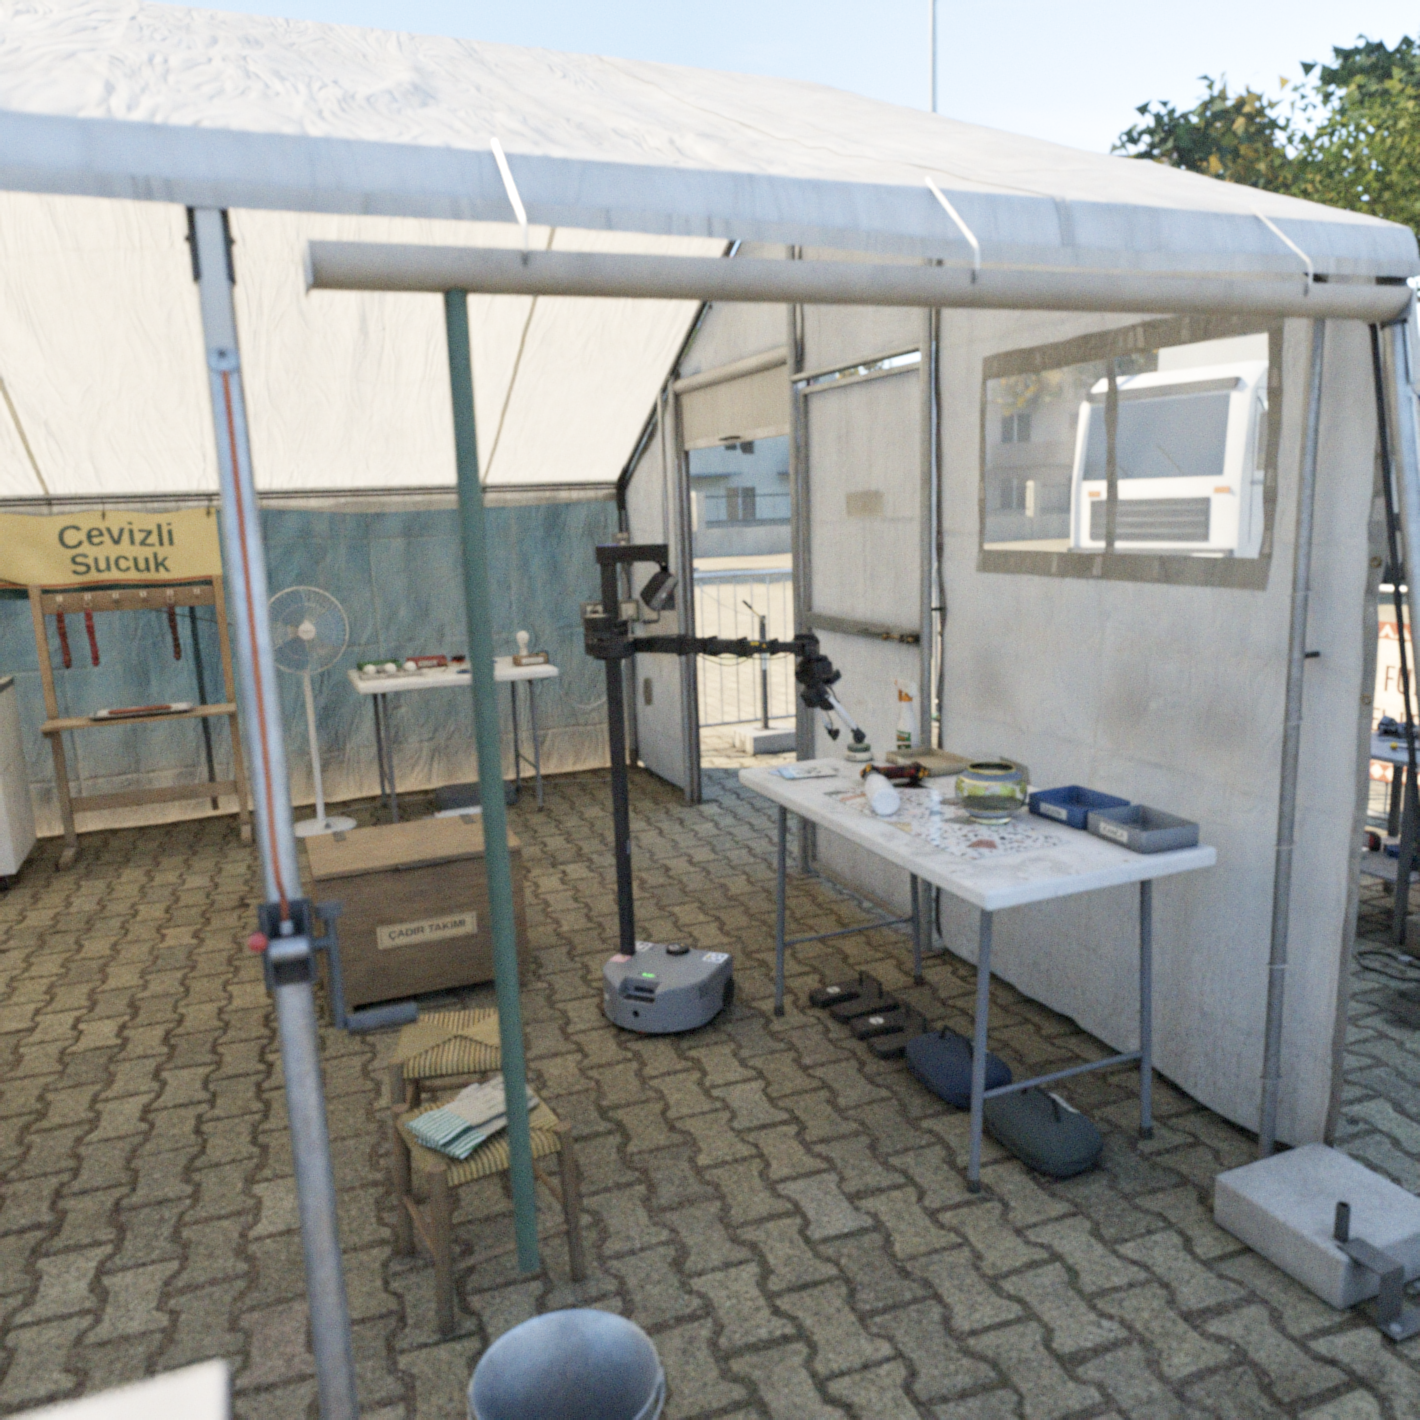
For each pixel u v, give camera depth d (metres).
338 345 4.667
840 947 3.873
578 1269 2.235
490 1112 2.207
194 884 4.796
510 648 6.291
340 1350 1.338
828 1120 2.793
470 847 3.531
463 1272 2.286
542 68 3.305
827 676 3.137
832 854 4.462
